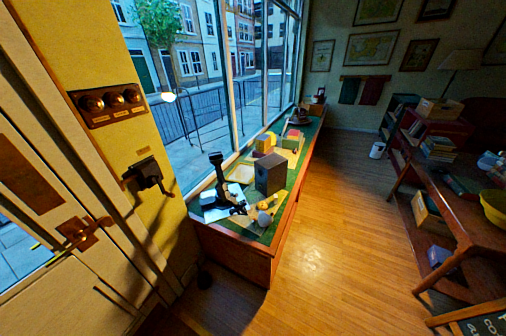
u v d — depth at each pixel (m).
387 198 2.077
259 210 1.272
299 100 4.158
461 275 1.218
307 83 4.010
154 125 0.858
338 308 1.225
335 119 4.132
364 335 1.101
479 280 1.187
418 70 3.066
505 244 0.834
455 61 2.584
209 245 1.379
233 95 1.650
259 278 1.258
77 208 0.648
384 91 3.446
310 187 2.376
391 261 1.484
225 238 1.197
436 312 1.182
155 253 1.014
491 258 0.895
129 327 0.985
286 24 2.650
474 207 1.036
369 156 3.010
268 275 1.162
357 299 1.265
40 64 0.487
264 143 1.819
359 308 1.220
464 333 0.941
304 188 2.364
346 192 2.257
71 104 0.561
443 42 2.790
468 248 0.911
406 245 1.601
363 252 1.563
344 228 1.789
